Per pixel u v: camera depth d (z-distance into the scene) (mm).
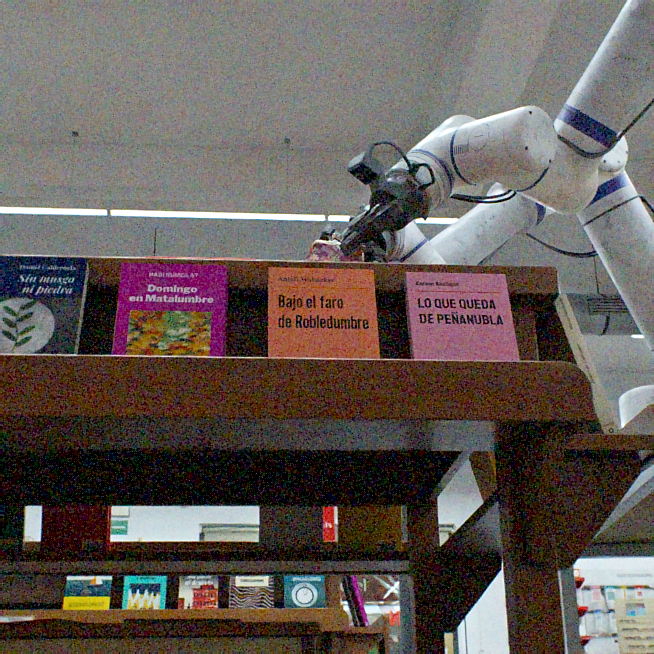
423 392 1210
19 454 2140
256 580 3555
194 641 1513
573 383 1230
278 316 1326
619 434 1370
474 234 2136
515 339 1330
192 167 5969
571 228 7065
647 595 11281
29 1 4835
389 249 1771
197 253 7335
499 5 4304
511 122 1552
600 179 2170
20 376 1177
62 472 2145
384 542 2252
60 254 7316
